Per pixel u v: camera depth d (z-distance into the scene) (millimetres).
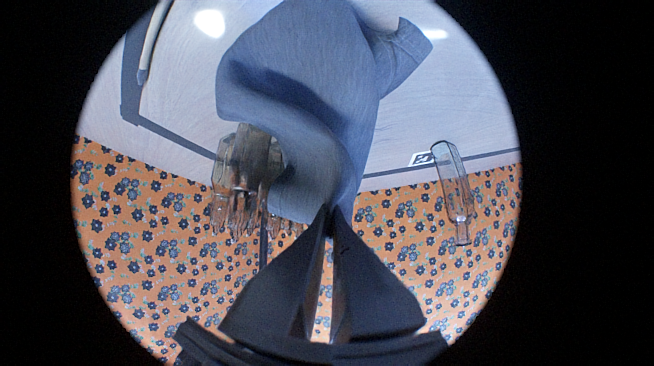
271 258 581
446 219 276
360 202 464
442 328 132
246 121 121
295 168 135
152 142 171
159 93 89
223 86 72
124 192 187
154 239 241
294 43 53
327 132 75
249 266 523
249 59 70
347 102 72
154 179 272
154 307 160
